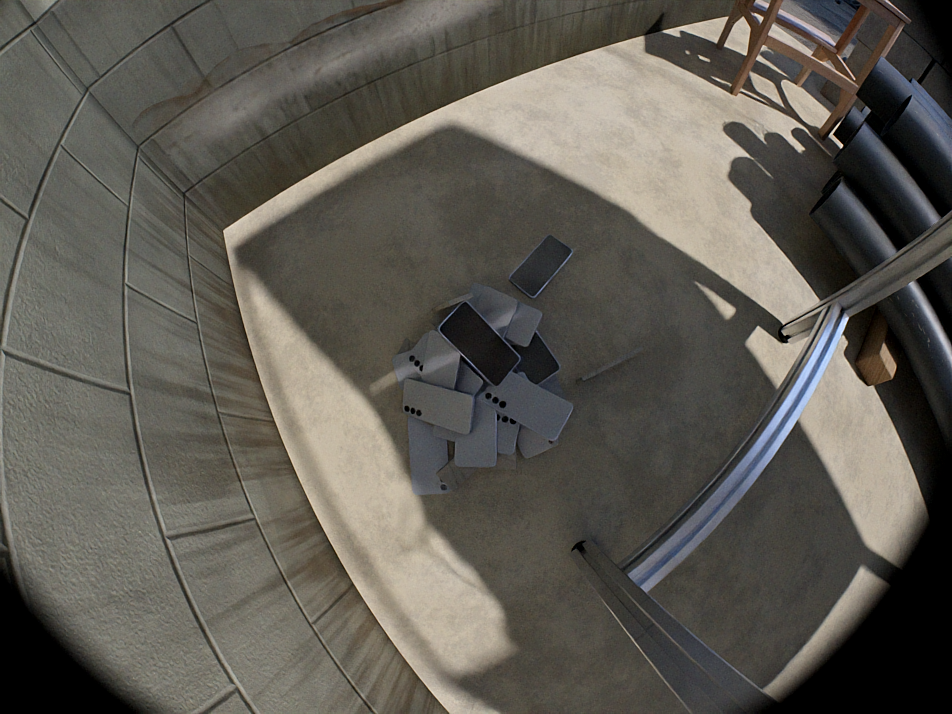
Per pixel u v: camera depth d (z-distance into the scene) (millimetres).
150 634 138
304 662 264
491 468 589
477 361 622
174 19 466
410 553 544
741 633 328
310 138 919
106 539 174
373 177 980
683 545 332
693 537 332
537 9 938
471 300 724
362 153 1034
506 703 355
